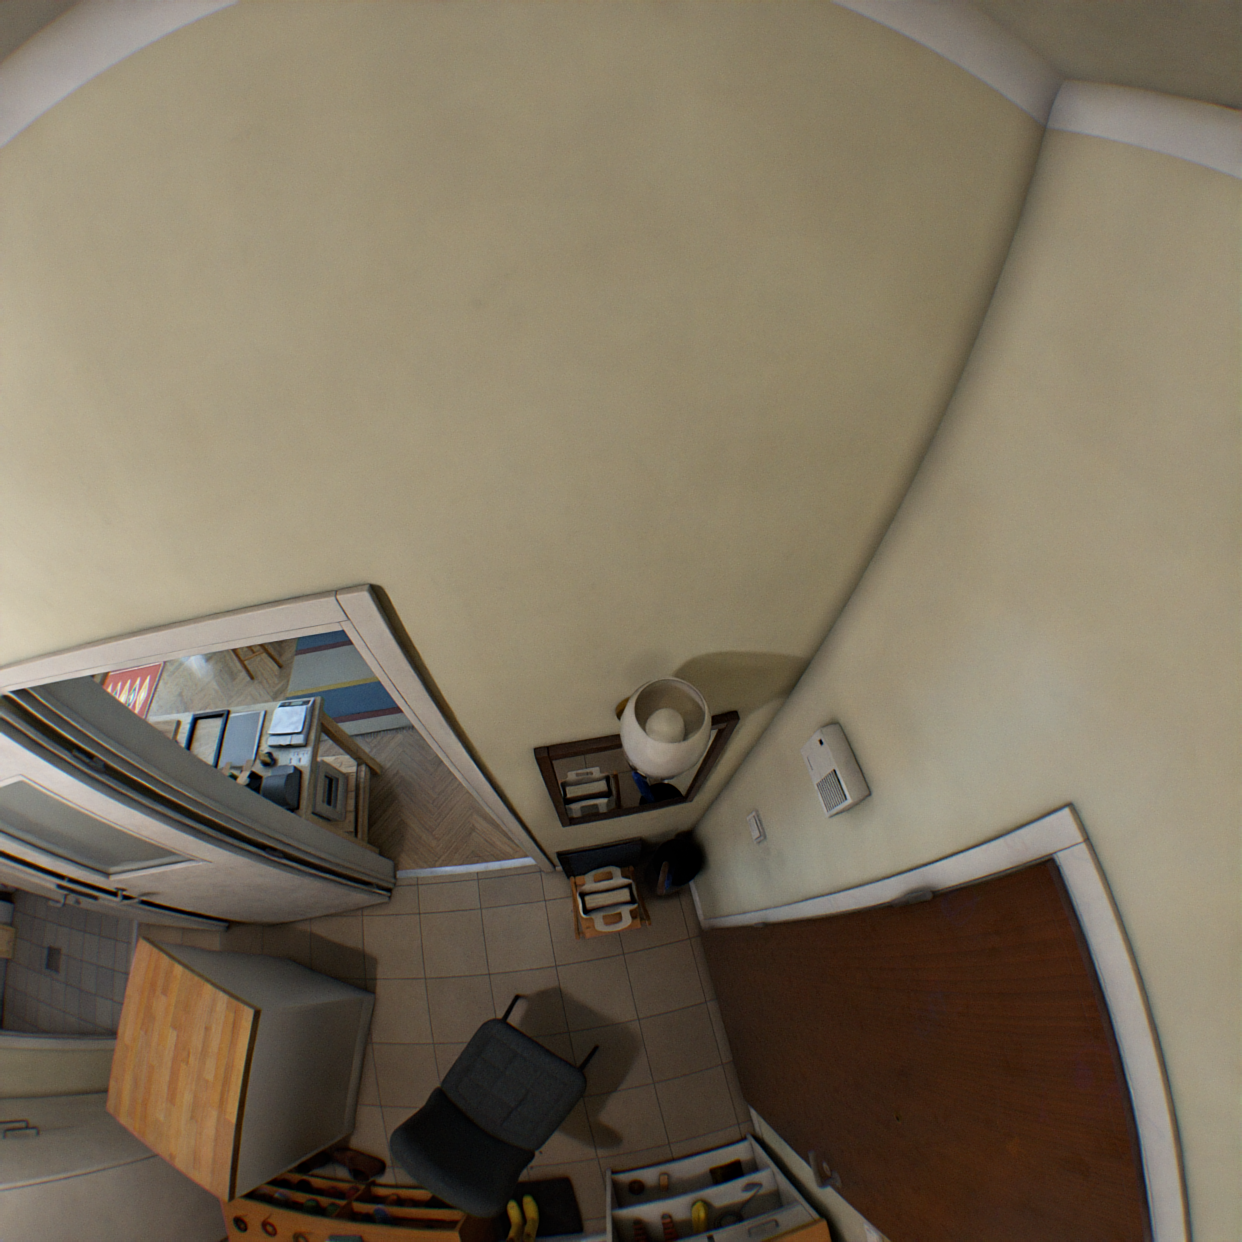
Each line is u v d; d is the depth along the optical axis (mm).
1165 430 175
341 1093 1094
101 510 256
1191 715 179
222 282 183
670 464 410
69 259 106
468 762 802
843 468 451
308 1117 856
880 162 203
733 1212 786
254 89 97
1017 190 203
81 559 278
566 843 1583
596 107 170
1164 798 196
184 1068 606
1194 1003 110
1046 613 327
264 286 199
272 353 237
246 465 294
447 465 358
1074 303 214
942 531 453
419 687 581
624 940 1839
